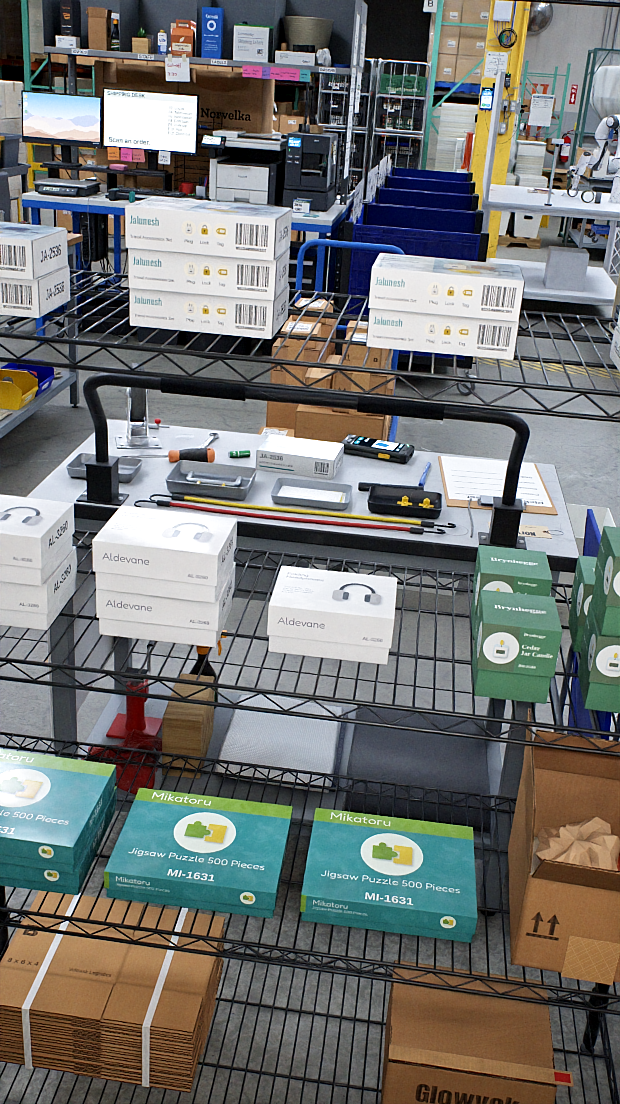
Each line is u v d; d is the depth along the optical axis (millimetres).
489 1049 1667
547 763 1631
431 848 1627
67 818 1556
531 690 1325
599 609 1305
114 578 1373
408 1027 1695
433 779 2435
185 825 1637
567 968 1467
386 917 1515
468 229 7159
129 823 1633
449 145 13511
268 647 1404
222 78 7447
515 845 1608
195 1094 1743
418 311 1196
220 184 6702
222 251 1179
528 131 16529
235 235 1170
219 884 1523
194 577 1353
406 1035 1681
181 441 2433
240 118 7078
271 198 6704
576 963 1461
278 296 1244
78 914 1908
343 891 1527
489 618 1303
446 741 2632
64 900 1938
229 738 2484
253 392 1841
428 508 2079
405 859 1599
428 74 13142
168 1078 1740
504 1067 1630
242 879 1536
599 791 1645
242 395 1842
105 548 1354
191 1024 1705
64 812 1568
